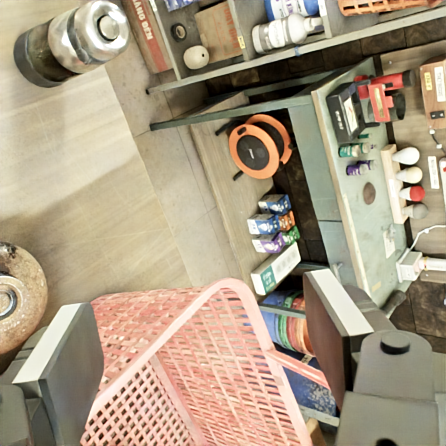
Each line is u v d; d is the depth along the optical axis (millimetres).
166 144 1929
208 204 2122
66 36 430
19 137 515
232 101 1869
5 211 506
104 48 422
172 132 1951
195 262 2073
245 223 1952
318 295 108
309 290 119
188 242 2038
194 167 2051
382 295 1668
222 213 1846
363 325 93
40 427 87
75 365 106
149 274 654
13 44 507
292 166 2008
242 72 1927
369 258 1581
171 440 689
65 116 554
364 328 92
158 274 666
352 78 1454
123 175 617
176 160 1972
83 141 572
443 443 80
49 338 104
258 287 1994
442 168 1545
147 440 656
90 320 122
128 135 621
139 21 1732
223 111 1577
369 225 1574
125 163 619
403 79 1357
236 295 498
